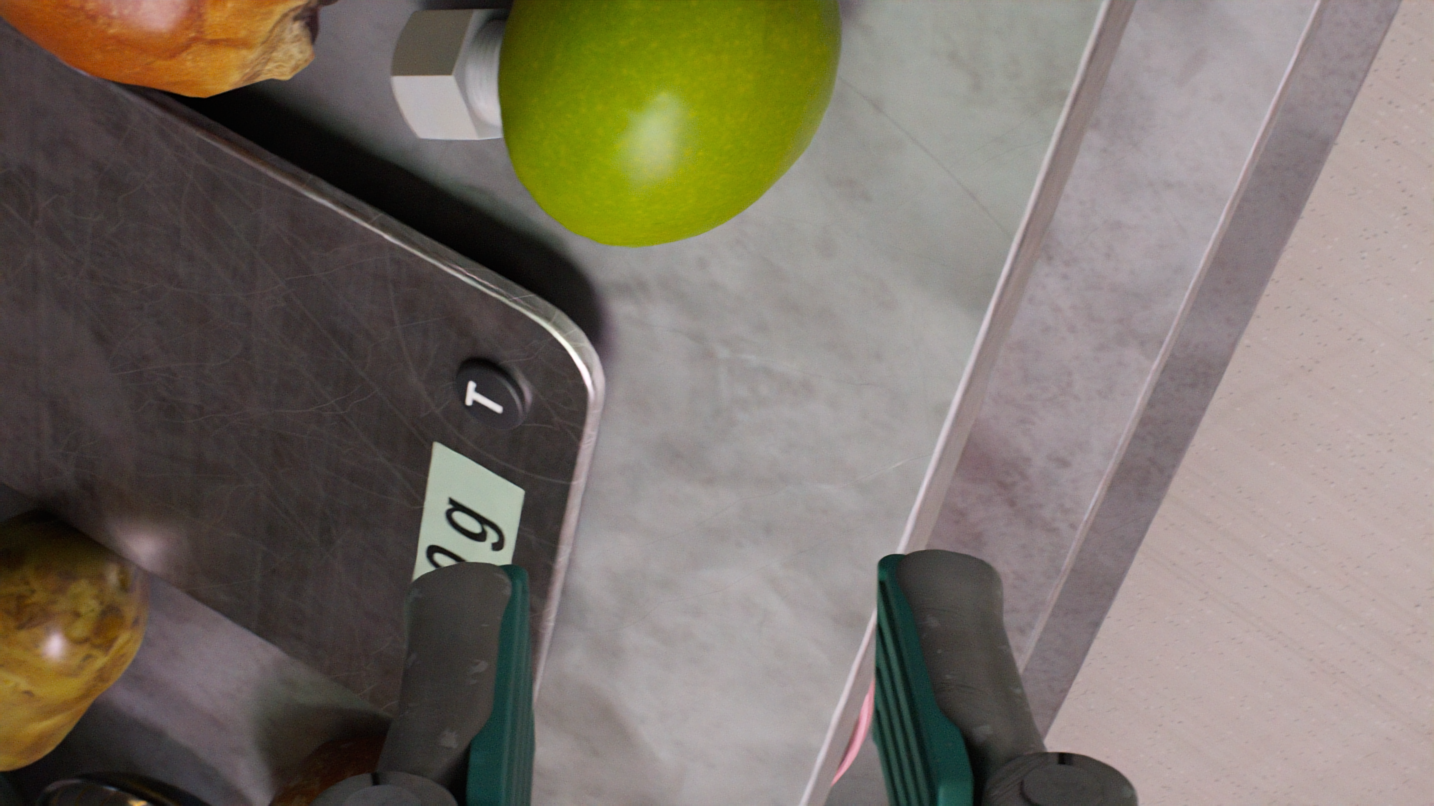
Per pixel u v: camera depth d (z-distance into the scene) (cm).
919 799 26.7
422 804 25.2
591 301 57.5
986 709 26.6
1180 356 170.3
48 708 72.5
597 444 60.5
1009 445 113.0
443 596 28.5
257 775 78.2
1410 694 193.8
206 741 78.4
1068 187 102.4
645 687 65.6
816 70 45.7
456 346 57.7
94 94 58.3
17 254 63.8
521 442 58.7
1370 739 198.9
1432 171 164.0
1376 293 172.2
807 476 57.6
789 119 45.7
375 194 58.7
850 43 49.3
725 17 44.2
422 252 56.4
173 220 59.8
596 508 62.0
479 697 26.8
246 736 77.0
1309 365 178.8
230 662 74.8
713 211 46.4
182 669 76.4
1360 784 202.5
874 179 51.2
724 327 55.9
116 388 65.4
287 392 61.9
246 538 66.8
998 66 48.0
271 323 60.5
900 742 27.9
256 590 68.1
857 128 50.6
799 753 64.2
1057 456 112.0
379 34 55.3
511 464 59.4
